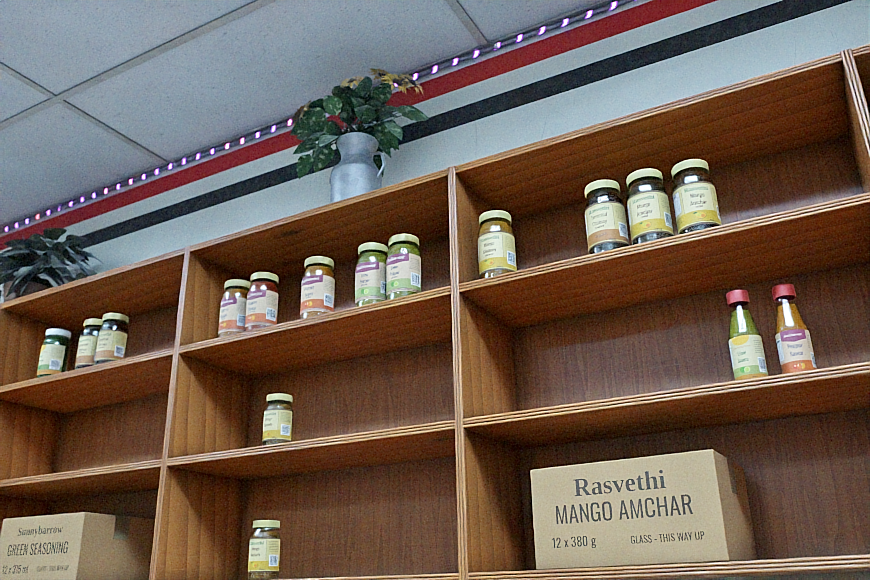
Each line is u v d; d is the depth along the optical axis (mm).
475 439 1506
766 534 1405
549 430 1506
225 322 1910
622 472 1314
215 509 1925
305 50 2125
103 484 2076
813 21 1691
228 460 1753
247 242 1979
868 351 1420
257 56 2144
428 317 1711
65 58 2129
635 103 1844
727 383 1261
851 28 1643
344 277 2099
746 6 1783
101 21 1997
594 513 1318
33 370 2435
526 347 1765
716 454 1262
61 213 2899
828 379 1192
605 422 1448
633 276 1515
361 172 1928
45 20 1987
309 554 1868
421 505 1765
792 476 1415
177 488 1831
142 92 2282
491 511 1506
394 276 1693
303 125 2116
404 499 1791
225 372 2054
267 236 1949
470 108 2088
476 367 1576
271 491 1985
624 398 1337
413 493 1785
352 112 2067
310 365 2038
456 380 1510
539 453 1668
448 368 1848
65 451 2431
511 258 1601
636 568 1237
